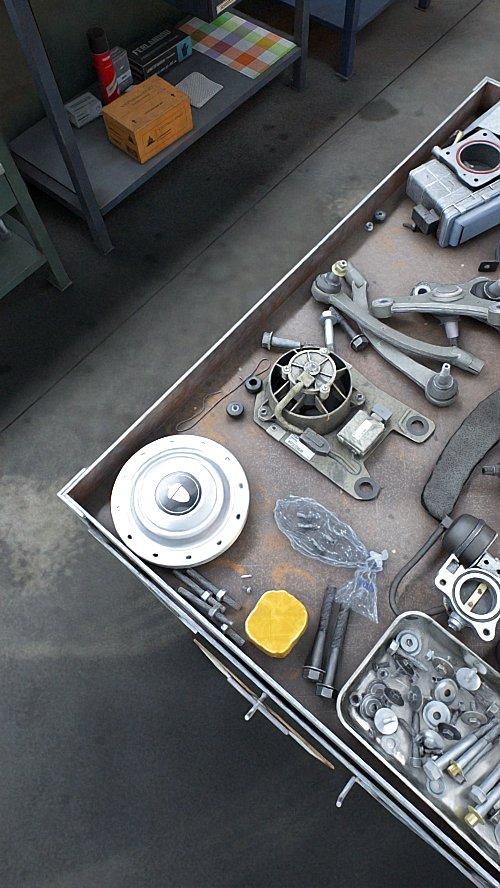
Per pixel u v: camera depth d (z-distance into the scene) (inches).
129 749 55.28
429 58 96.55
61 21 79.28
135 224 83.41
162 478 27.78
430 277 34.56
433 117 90.52
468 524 26.08
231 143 89.73
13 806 53.67
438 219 34.47
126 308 77.17
